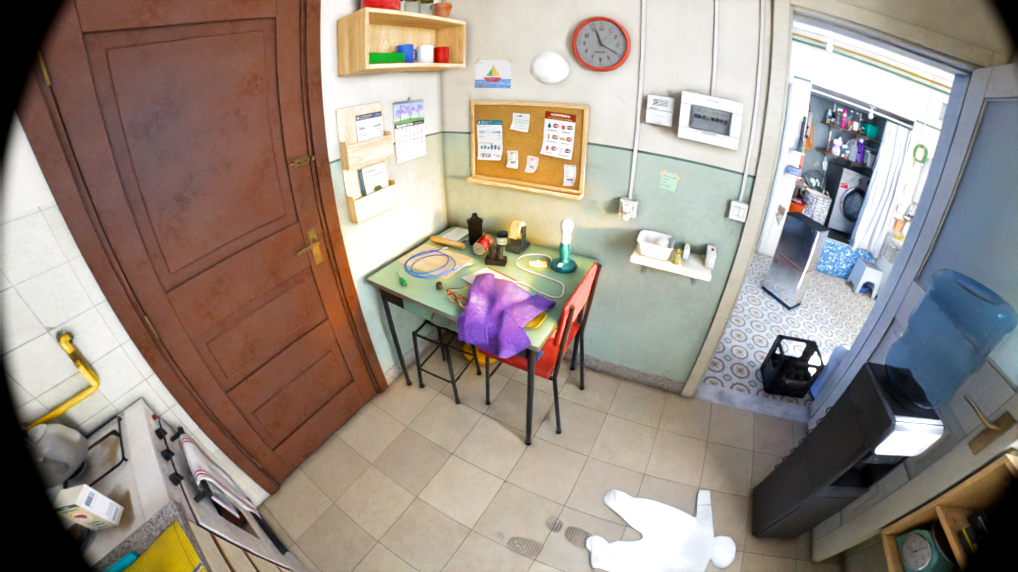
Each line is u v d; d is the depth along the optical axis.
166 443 0.523
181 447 0.554
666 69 1.126
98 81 0.316
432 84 1.565
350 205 1.310
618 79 1.237
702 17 0.949
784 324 2.274
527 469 1.395
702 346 1.584
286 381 1.161
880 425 0.521
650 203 1.419
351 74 1.081
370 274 1.545
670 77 1.134
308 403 1.279
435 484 1.289
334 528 0.985
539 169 1.588
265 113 0.847
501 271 1.540
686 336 1.607
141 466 0.368
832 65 2.096
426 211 1.822
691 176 1.279
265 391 1.046
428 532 1.065
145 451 0.404
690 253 1.410
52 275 0.299
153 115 0.484
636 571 0.899
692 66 1.070
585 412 1.704
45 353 0.279
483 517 1.160
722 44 0.966
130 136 0.439
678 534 1.022
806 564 0.717
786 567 0.741
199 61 0.555
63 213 0.307
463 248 1.719
